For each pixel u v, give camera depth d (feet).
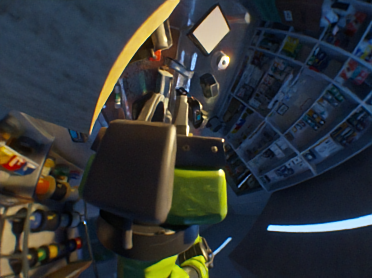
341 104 1.156
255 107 4.260
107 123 0.649
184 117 0.242
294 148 2.761
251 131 5.190
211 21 0.371
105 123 0.625
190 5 1.549
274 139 4.105
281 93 2.418
